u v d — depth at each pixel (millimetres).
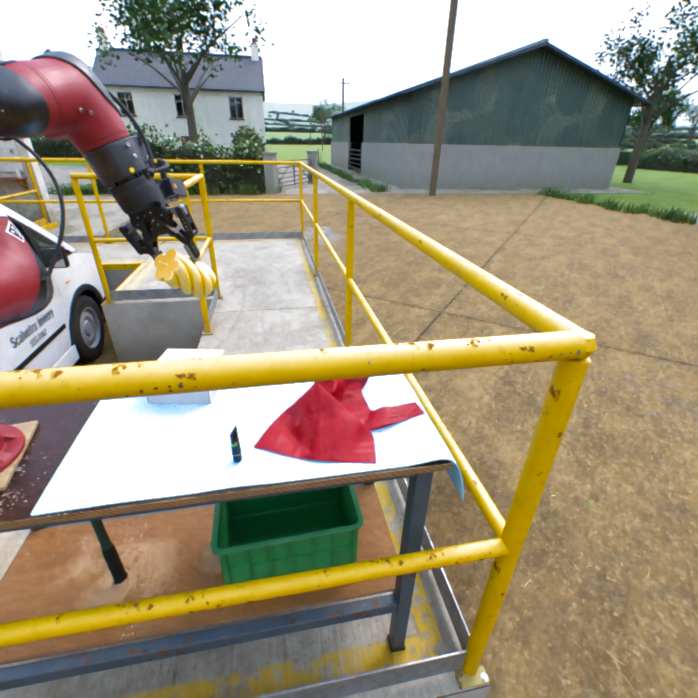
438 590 1362
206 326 3082
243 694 1096
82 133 590
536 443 731
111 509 693
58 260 3092
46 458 796
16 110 481
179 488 731
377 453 824
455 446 1145
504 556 879
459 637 1203
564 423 689
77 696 1085
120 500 705
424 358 567
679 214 12238
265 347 2933
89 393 492
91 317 3919
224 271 4598
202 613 1041
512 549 858
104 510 692
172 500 711
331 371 545
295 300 3809
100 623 718
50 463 785
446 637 1233
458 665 1129
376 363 555
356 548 1097
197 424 896
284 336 3104
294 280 4354
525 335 611
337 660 1172
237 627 1023
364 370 555
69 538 1227
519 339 601
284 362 533
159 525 1274
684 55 21213
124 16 21059
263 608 1055
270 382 537
